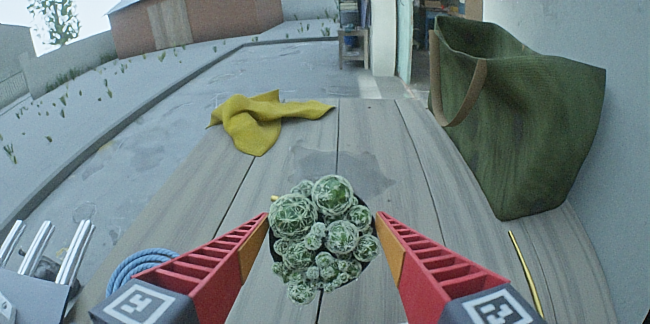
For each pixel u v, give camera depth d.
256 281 0.226
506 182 0.207
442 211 0.256
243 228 0.126
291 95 2.750
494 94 0.252
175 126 2.455
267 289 0.216
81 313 0.169
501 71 0.184
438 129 0.420
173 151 2.010
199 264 0.084
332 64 3.687
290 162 0.407
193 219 0.316
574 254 0.097
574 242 0.109
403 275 0.077
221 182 0.383
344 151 0.411
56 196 1.546
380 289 0.192
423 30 4.507
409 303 0.064
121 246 0.273
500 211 0.205
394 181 0.326
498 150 0.248
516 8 0.299
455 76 0.385
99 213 1.371
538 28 0.242
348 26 3.073
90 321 0.162
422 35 4.314
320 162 0.395
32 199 1.376
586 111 0.105
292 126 0.514
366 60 3.224
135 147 2.166
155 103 3.174
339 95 2.582
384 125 0.465
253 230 0.119
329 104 0.585
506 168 0.218
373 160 0.377
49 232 0.274
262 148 0.444
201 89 3.443
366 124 0.479
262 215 0.146
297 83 3.084
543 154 0.145
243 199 0.343
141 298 0.051
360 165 0.372
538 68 0.133
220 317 0.070
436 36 0.345
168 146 2.099
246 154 0.445
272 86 3.104
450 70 0.398
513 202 0.185
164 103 3.171
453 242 0.211
